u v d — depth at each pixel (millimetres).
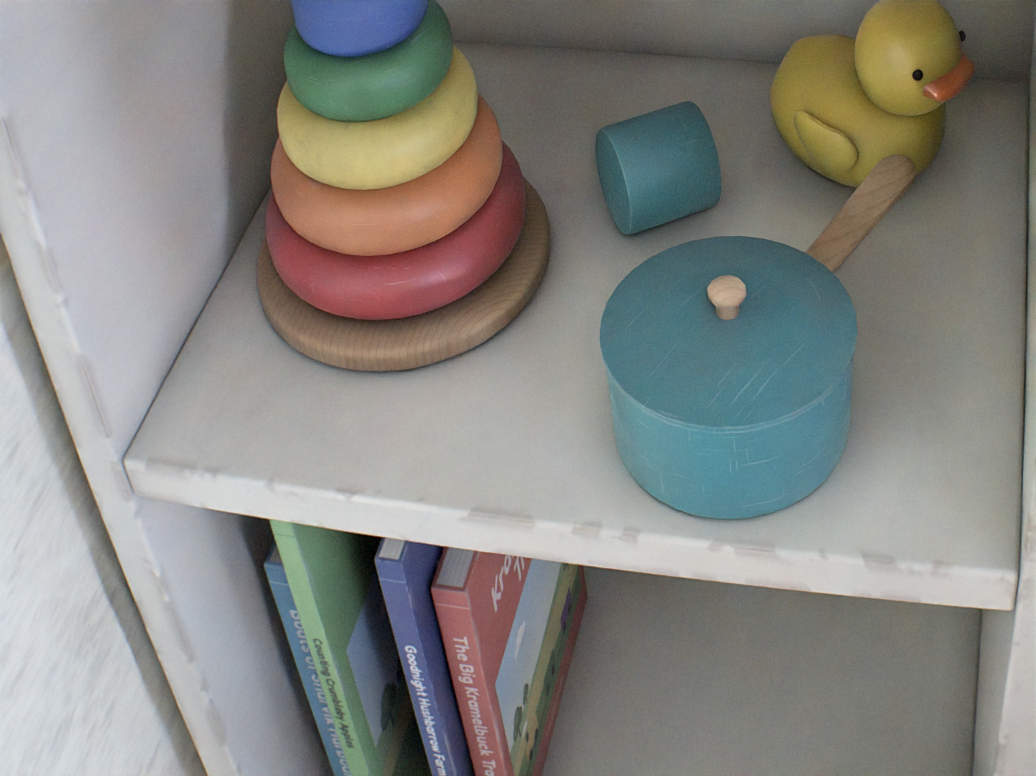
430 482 531
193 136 583
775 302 524
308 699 668
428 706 645
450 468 536
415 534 530
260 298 591
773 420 491
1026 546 488
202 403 558
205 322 592
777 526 516
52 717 552
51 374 514
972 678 803
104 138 516
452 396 562
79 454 536
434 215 557
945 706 790
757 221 634
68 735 564
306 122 550
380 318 566
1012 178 653
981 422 549
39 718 543
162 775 644
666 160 608
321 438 546
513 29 731
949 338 582
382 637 681
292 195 559
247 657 650
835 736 778
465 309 579
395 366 566
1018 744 545
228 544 630
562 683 797
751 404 495
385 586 603
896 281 606
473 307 580
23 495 533
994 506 520
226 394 562
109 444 530
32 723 537
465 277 570
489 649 658
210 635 614
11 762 522
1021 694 528
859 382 565
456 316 576
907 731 779
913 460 537
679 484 510
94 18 504
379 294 558
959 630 827
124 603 611
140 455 538
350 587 640
